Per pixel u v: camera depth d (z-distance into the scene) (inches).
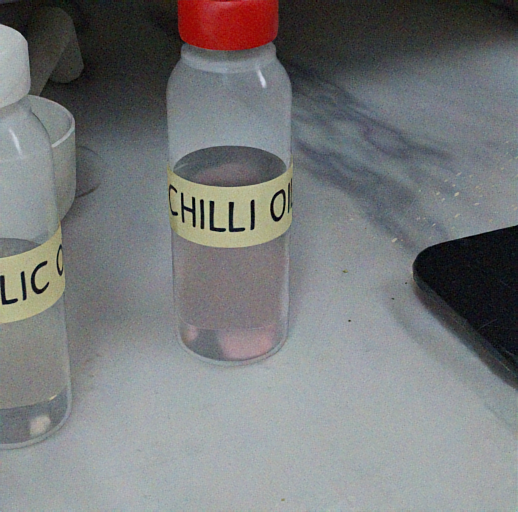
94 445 16.97
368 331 19.26
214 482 16.33
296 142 24.86
